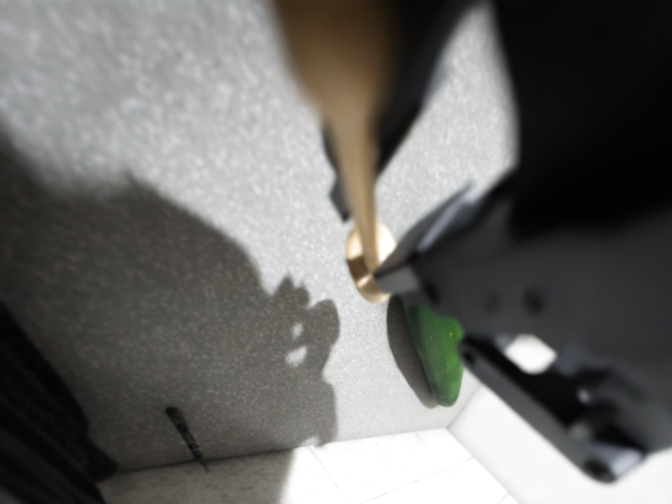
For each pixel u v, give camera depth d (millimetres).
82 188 69
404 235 73
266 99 76
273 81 74
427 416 343
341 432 242
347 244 78
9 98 56
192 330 108
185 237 87
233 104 73
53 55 55
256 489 181
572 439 51
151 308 95
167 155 73
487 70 102
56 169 65
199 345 114
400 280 63
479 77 103
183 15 60
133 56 60
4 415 61
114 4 55
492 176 138
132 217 77
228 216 89
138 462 139
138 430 126
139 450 134
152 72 63
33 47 54
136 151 70
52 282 77
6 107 56
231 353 125
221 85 70
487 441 408
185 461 157
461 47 93
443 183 125
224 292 105
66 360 92
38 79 56
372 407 242
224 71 68
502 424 381
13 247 69
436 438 405
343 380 189
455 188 131
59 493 64
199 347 115
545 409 52
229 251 96
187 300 100
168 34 61
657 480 282
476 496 348
